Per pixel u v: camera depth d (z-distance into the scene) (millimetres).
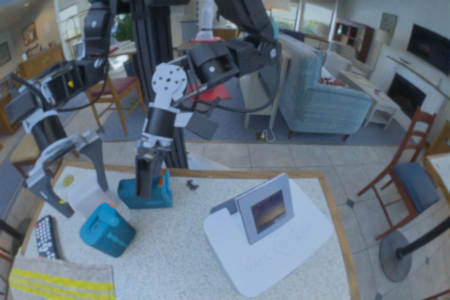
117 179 366
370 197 1107
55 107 221
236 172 394
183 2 265
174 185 364
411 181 639
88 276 194
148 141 239
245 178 384
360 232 902
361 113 1305
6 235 596
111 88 1264
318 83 1257
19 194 939
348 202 1097
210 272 237
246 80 2228
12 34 1725
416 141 1693
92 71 292
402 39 1775
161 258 249
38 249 184
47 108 172
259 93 1942
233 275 178
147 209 317
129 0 242
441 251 489
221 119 1852
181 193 350
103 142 1550
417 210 525
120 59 4163
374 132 1812
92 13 258
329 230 215
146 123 266
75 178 354
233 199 270
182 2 262
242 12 236
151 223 296
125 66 2504
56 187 325
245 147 1540
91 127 1741
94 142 223
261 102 1781
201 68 284
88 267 207
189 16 3810
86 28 270
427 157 428
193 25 3030
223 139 1613
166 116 265
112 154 1432
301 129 1474
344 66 2531
